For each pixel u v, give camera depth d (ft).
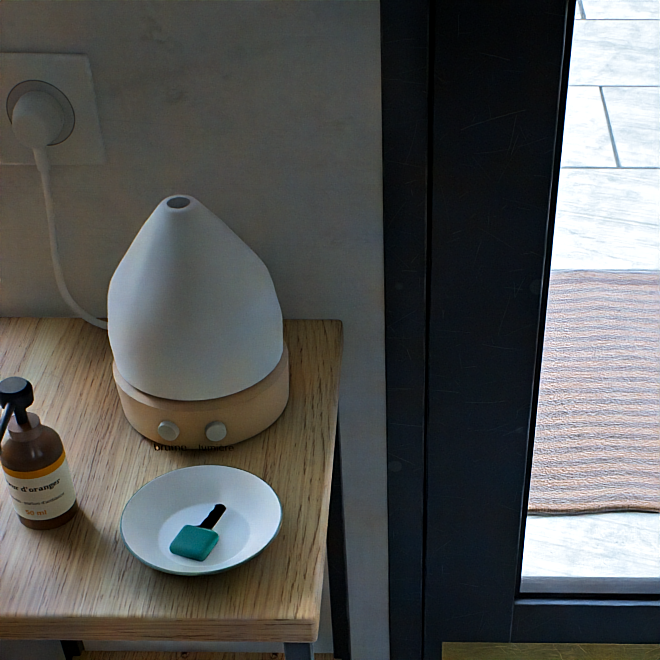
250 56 2.889
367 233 3.216
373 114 2.986
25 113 2.866
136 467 2.901
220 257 2.716
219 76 2.924
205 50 2.881
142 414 2.899
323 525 2.764
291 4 2.803
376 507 3.910
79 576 2.640
